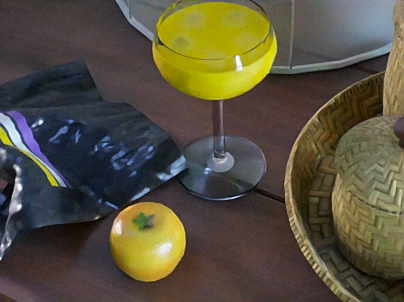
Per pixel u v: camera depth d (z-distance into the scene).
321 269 0.643
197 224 0.733
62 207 0.713
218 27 0.683
